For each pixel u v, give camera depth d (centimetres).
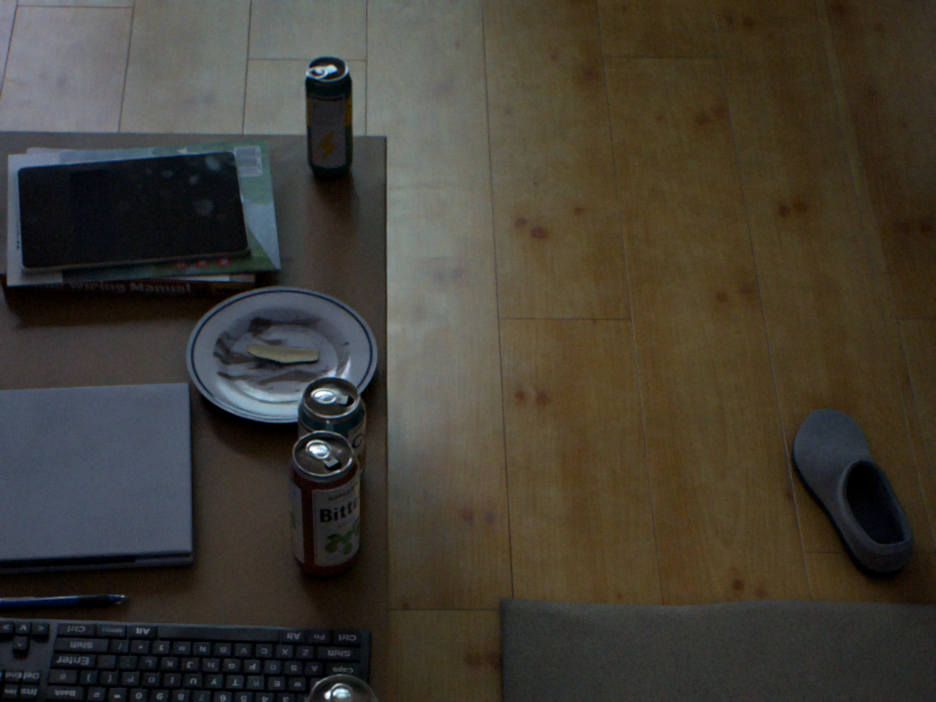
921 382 257.8
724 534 241.1
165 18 301.1
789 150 285.8
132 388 188.9
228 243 199.6
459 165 282.0
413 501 243.2
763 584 236.5
